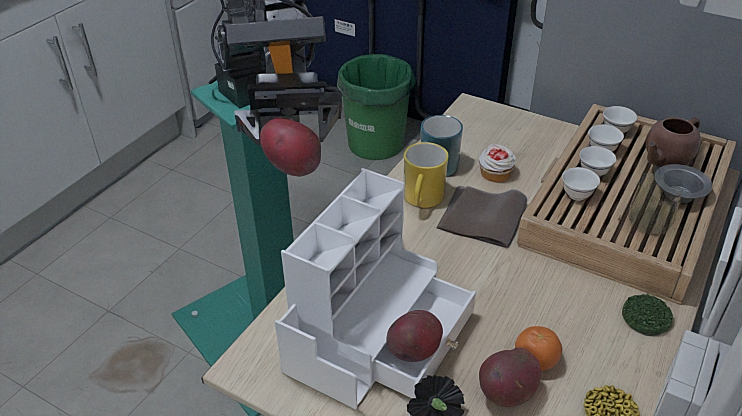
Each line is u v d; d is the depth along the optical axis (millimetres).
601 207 1273
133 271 2186
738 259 516
